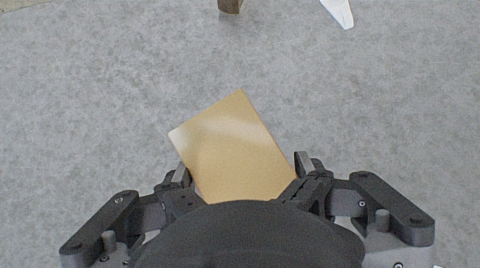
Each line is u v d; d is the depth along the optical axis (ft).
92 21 1.249
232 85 1.181
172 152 1.143
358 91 1.160
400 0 1.220
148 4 1.254
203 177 0.770
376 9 1.217
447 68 1.165
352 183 0.649
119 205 0.635
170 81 1.193
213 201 0.760
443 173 1.097
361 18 1.212
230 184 0.759
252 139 0.765
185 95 1.181
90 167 1.143
